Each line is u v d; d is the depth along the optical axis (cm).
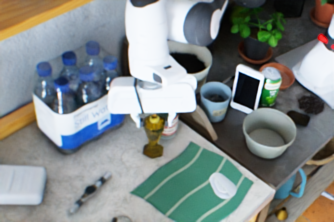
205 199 136.5
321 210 255.8
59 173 133.5
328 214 255.0
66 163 135.8
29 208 125.8
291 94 174.3
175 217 131.2
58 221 125.1
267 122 160.5
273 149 149.2
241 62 179.8
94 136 139.8
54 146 138.5
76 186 132.1
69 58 129.2
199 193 137.4
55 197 129.0
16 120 137.4
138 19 117.4
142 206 132.0
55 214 126.1
